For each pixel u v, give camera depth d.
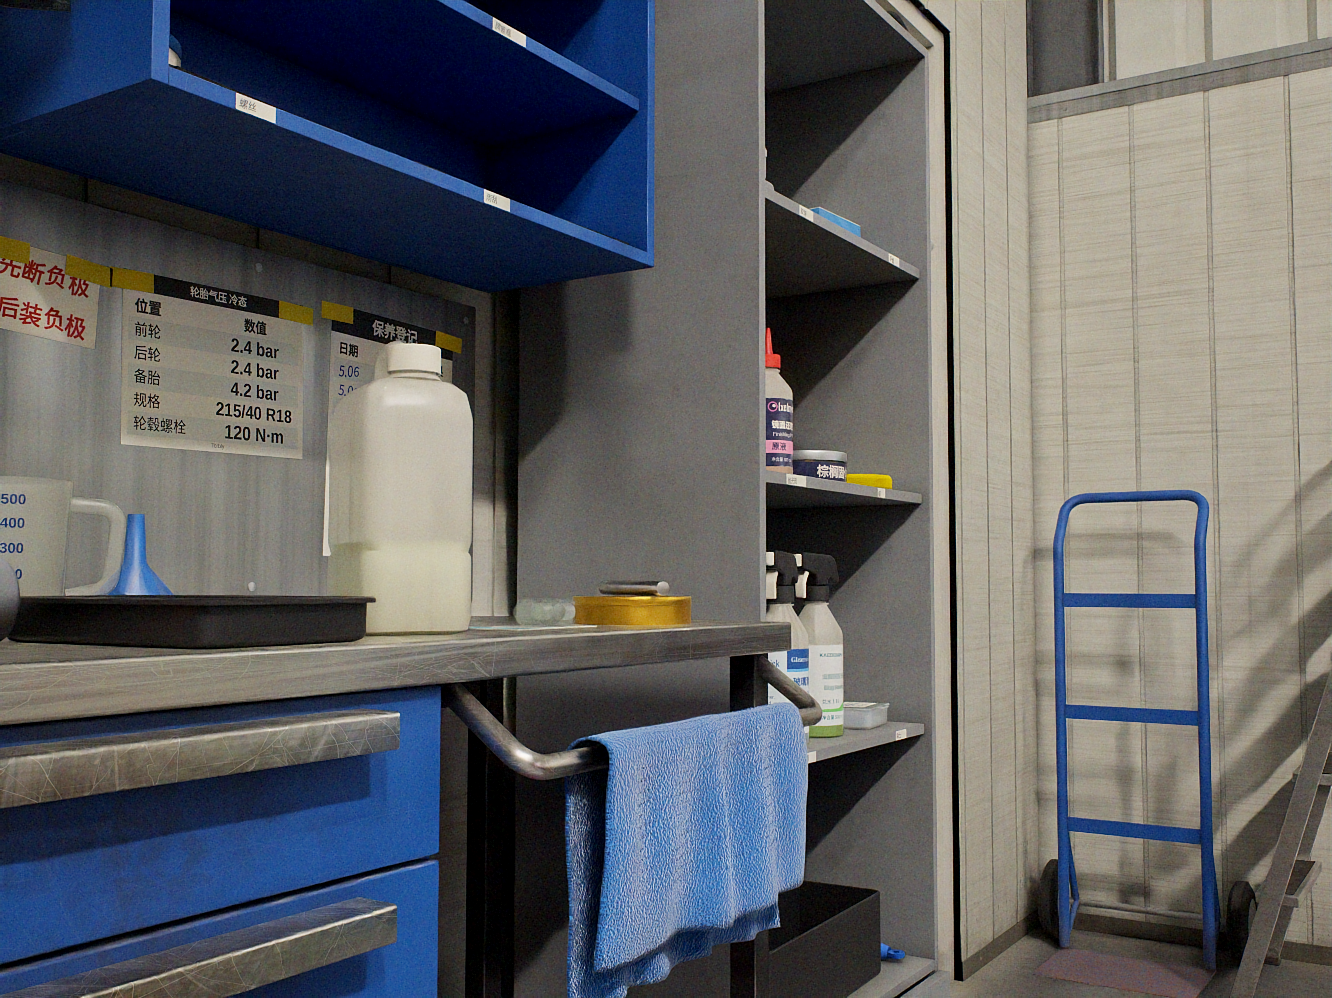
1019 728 3.401
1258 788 3.224
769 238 1.656
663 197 1.512
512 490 1.676
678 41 1.512
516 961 1.569
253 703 0.767
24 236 1.094
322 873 0.806
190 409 1.227
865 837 1.875
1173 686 3.345
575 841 0.966
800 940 1.524
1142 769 3.379
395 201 1.193
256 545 1.288
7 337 1.078
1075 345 3.527
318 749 0.762
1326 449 3.182
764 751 1.145
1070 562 3.503
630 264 1.428
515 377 1.689
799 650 1.578
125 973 0.667
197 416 1.234
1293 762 3.185
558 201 1.501
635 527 1.509
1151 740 3.367
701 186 1.484
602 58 1.478
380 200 1.190
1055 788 3.493
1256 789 3.227
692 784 1.042
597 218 1.469
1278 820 3.196
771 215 1.552
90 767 0.639
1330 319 3.192
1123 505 3.436
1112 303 3.479
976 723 3.125
